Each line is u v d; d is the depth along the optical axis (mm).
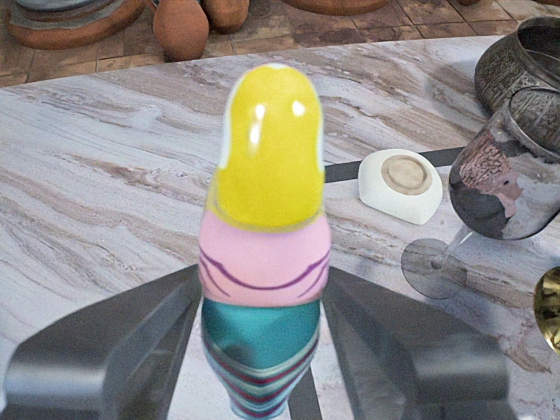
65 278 427
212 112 573
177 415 357
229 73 622
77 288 421
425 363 70
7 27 981
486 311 420
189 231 464
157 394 101
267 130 85
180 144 538
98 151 528
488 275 443
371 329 91
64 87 599
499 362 70
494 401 70
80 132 547
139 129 552
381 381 106
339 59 650
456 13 1123
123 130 550
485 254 458
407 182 478
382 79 626
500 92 510
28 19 968
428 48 678
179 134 548
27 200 482
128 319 85
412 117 580
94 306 91
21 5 947
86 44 987
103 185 497
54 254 443
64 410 66
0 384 363
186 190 496
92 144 535
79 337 74
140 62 950
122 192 492
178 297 111
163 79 612
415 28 1065
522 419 360
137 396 100
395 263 449
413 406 70
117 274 432
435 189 480
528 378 381
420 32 1060
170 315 104
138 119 562
